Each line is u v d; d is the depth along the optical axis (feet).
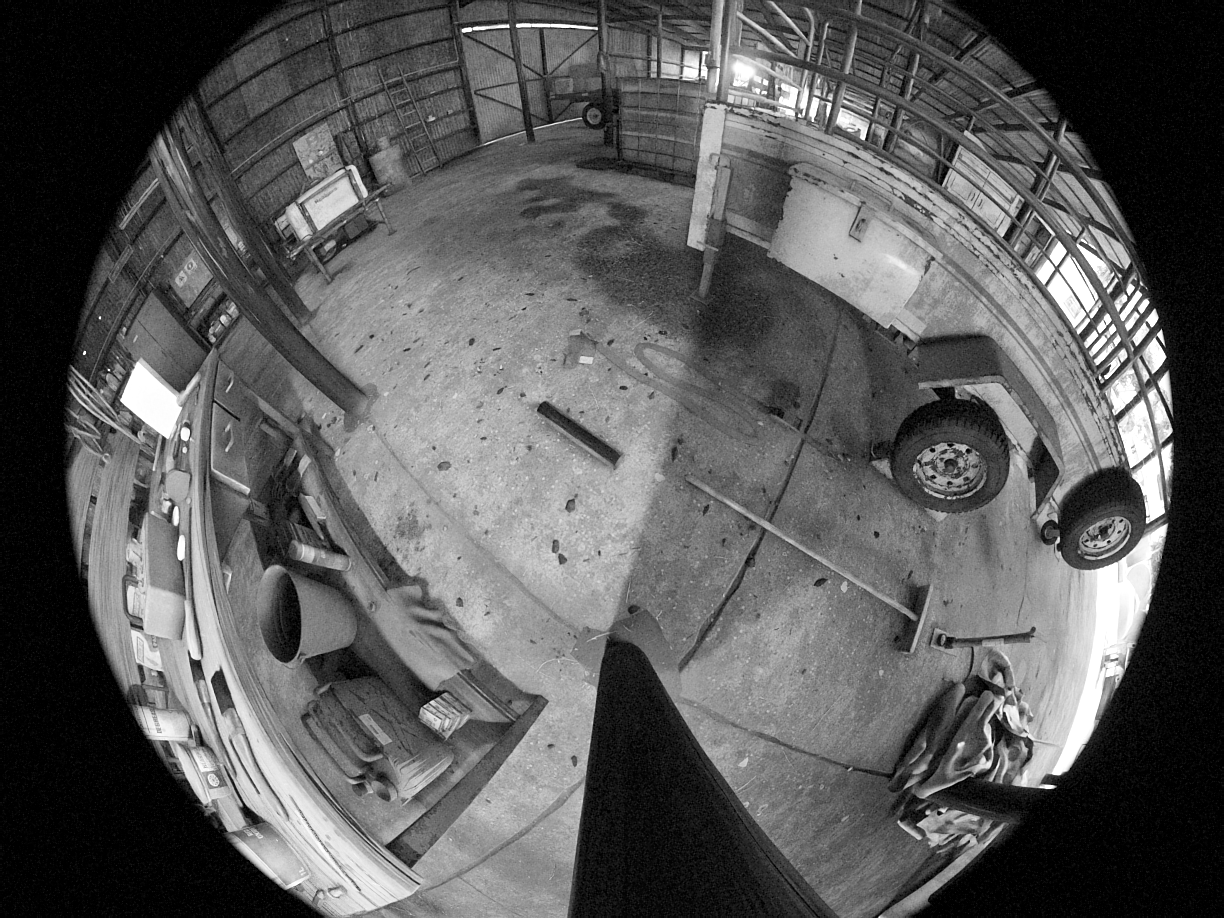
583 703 2.569
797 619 2.877
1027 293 0.941
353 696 1.377
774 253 2.518
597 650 2.834
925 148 2.185
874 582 2.955
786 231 2.249
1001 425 1.852
